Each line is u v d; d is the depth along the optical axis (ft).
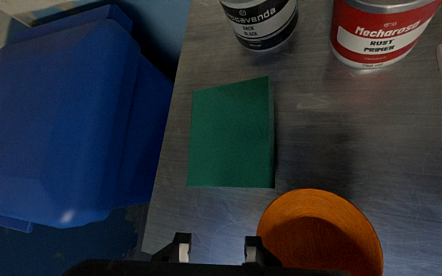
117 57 1.697
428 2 0.628
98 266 0.492
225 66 1.251
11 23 2.455
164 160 1.253
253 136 0.971
